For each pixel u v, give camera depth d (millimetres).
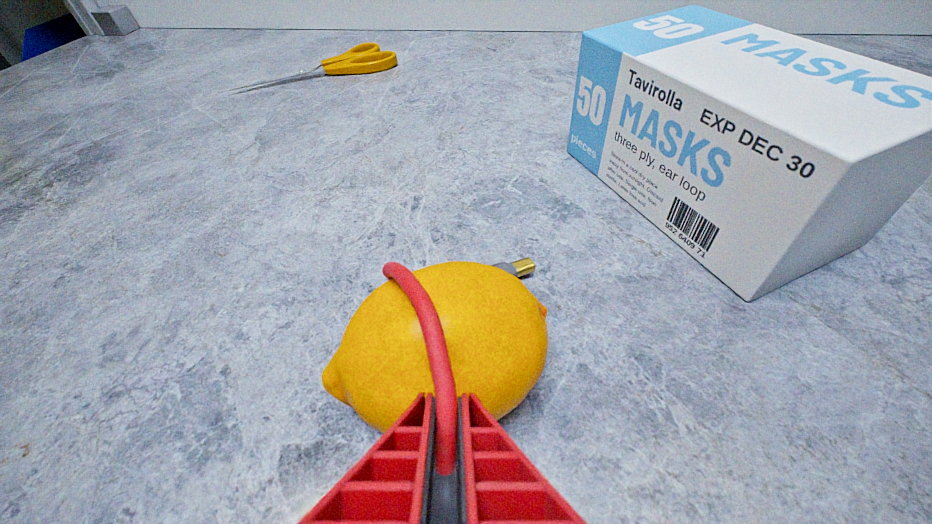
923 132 167
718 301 227
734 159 201
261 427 195
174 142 399
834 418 180
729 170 206
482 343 146
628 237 266
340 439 188
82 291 266
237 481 178
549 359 209
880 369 194
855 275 233
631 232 269
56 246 300
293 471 180
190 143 395
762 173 191
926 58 415
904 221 260
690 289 234
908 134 165
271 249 282
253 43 593
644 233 268
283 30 626
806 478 165
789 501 160
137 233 304
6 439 199
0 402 213
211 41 612
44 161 390
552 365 207
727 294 230
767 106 188
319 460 182
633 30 267
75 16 656
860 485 162
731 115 195
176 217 314
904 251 243
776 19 476
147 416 202
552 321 225
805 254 209
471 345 145
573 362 207
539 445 180
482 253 265
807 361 199
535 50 501
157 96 481
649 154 254
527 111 394
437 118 397
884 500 158
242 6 619
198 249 287
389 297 159
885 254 242
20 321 251
